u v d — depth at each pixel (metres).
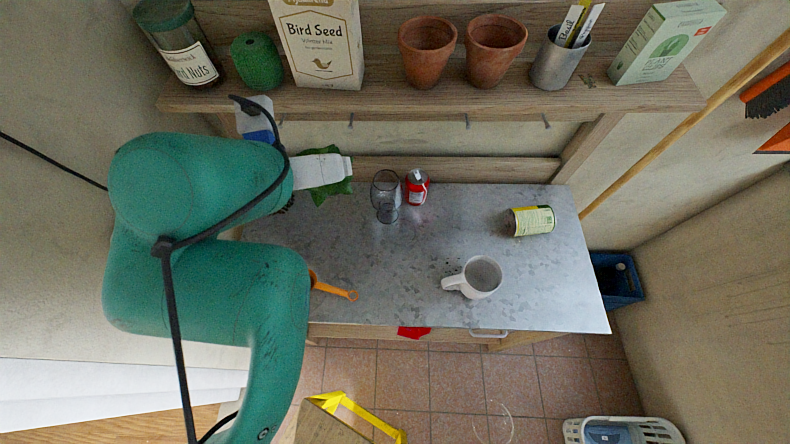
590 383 1.431
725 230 1.043
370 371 1.485
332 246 0.860
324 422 0.828
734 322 1.012
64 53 0.470
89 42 0.507
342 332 1.364
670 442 1.192
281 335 0.202
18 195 0.417
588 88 0.529
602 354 1.483
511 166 0.881
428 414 1.397
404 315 0.767
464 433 1.361
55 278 0.463
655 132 0.791
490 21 0.504
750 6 0.530
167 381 0.830
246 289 0.198
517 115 0.711
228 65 0.592
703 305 1.112
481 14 0.522
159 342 0.666
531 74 0.535
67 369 0.579
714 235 1.078
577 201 1.096
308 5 0.430
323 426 0.824
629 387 1.418
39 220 0.441
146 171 0.188
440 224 0.878
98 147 0.524
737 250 1.006
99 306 0.531
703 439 1.108
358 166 0.910
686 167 0.908
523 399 1.411
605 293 1.592
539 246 0.837
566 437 1.310
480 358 1.494
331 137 0.854
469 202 0.908
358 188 0.944
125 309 0.204
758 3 0.526
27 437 1.419
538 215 0.797
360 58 0.524
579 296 0.773
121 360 0.576
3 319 0.405
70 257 0.483
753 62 0.558
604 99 0.516
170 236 0.196
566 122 0.772
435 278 0.807
